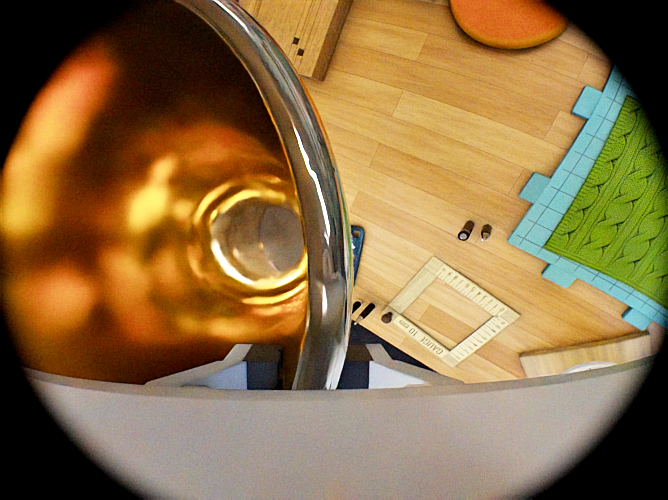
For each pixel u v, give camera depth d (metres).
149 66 0.120
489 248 0.393
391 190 0.435
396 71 0.382
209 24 0.061
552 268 0.351
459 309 0.438
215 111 0.160
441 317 0.456
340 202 0.061
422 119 0.386
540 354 0.385
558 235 0.334
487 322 0.418
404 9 0.350
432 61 0.357
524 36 0.281
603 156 0.288
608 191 0.295
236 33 0.059
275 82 0.059
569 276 0.343
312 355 0.061
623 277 0.308
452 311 0.444
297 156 0.059
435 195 0.407
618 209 0.294
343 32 0.397
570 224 0.324
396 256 0.462
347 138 0.444
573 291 0.355
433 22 0.340
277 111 0.059
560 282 0.350
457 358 0.457
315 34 0.384
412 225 0.435
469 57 0.335
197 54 0.098
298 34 0.395
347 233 0.062
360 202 0.465
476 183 0.377
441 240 0.421
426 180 0.407
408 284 0.462
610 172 0.288
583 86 0.287
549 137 0.322
